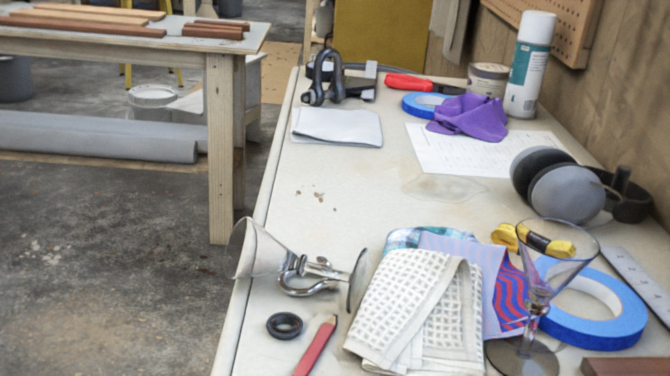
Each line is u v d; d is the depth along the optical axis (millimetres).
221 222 2250
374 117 1066
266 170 849
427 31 2699
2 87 3431
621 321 562
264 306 567
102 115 3438
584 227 751
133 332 1811
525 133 1076
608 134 955
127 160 2223
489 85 1247
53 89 3780
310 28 3406
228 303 1975
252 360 501
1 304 1878
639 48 879
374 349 497
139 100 3041
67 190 2589
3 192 2527
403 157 929
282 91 4123
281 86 4227
